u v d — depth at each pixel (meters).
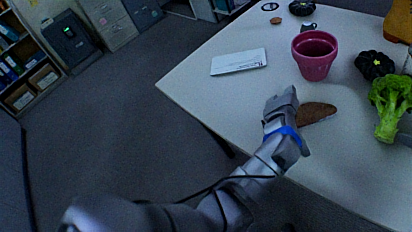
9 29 1.402
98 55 2.325
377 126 0.460
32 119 1.586
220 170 1.149
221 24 2.494
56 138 1.382
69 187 1.036
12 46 1.580
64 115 1.603
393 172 0.402
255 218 0.921
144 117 1.519
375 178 0.401
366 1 2.499
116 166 1.186
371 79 0.579
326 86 0.629
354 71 0.659
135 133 1.402
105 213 0.102
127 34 2.496
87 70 2.172
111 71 2.075
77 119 1.551
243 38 0.887
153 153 1.263
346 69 0.671
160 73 1.928
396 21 0.681
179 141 1.328
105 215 0.100
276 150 0.298
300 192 1.004
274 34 0.879
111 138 1.374
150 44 2.392
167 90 0.701
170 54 2.157
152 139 1.353
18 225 0.618
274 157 0.298
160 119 1.491
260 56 0.761
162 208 0.154
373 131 0.491
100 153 1.268
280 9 1.045
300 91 0.628
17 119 1.598
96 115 1.575
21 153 1.194
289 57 0.754
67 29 1.887
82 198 0.104
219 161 1.196
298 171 0.444
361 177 0.409
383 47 0.728
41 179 1.058
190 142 1.316
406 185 0.373
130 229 0.103
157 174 1.143
